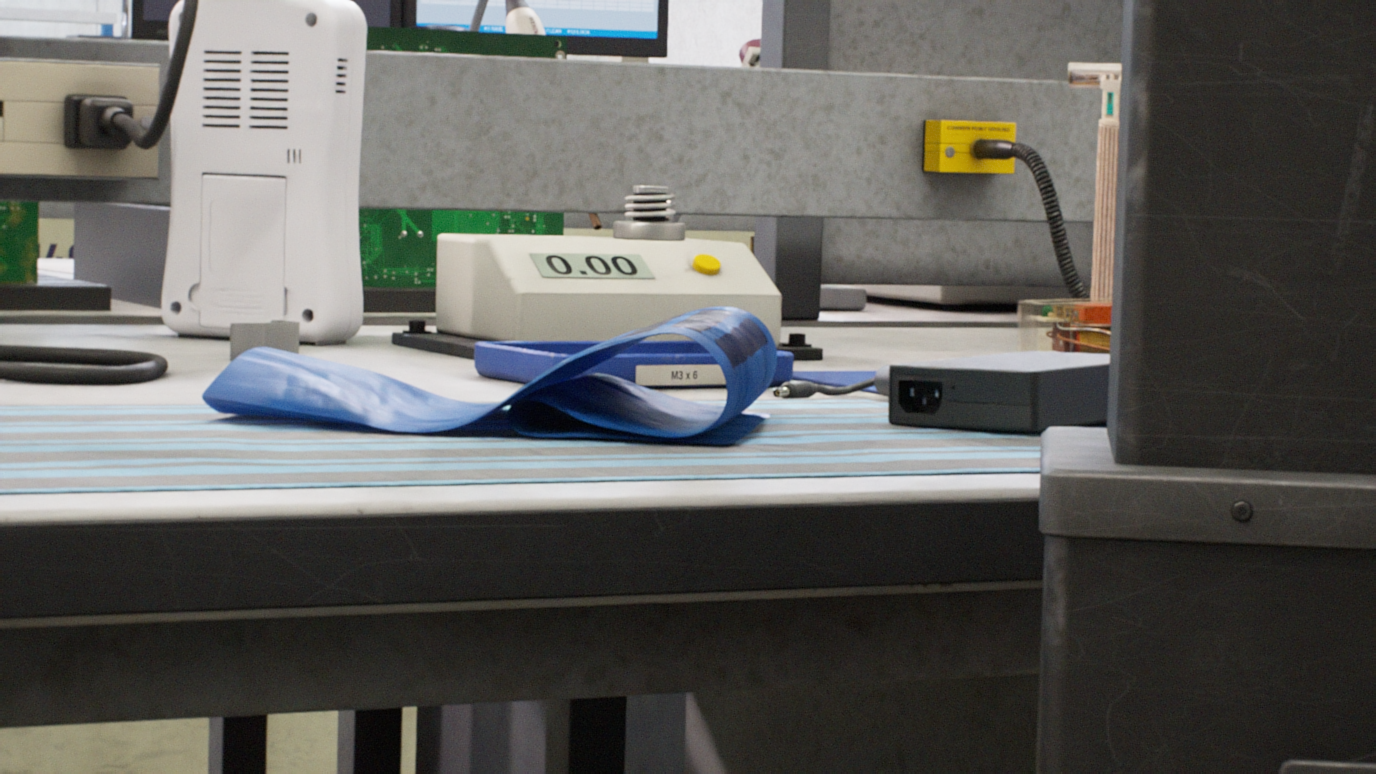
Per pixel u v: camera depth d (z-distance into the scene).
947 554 0.908
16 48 1.536
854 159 1.742
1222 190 0.754
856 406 1.178
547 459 0.951
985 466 0.965
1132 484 0.743
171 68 1.401
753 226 4.072
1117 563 0.747
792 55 1.801
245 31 1.459
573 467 0.930
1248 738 0.746
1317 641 0.743
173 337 1.490
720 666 0.939
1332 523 0.739
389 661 0.893
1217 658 0.746
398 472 0.901
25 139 1.489
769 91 1.716
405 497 0.846
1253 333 0.756
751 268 1.469
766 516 0.882
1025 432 1.086
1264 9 0.750
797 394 1.208
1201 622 0.746
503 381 1.274
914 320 1.852
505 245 1.430
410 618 0.895
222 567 0.814
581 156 1.671
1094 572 0.748
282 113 1.453
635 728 2.110
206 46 1.468
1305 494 0.739
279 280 1.458
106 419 1.030
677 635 0.932
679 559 0.871
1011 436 1.068
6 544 0.789
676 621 0.931
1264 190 0.753
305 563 0.824
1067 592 0.749
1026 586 0.923
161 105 1.405
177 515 0.809
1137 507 0.744
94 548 0.799
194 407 1.087
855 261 1.838
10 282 1.692
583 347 1.323
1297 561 0.742
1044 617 0.755
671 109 1.691
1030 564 0.920
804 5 1.802
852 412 1.149
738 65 9.691
